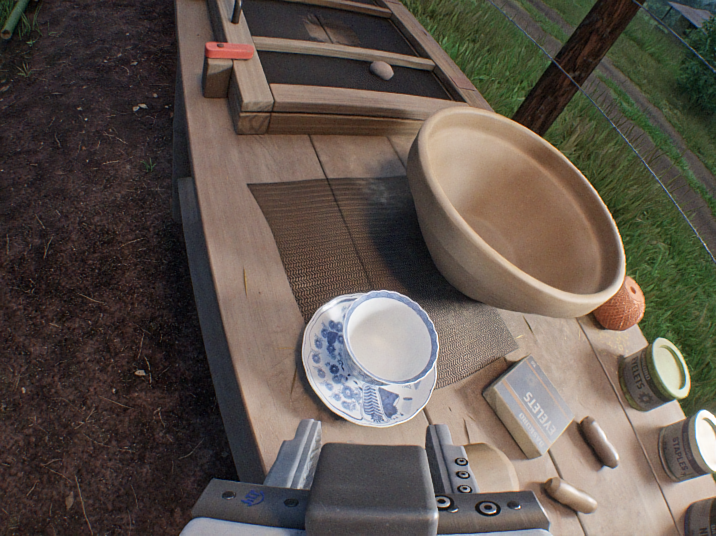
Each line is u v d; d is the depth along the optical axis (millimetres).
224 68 489
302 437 186
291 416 338
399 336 385
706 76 5944
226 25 543
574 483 395
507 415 397
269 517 109
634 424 475
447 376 416
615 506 394
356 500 90
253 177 470
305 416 342
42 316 965
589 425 424
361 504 88
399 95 588
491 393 406
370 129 582
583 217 513
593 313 551
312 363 357
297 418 339
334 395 351
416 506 88
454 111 468
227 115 514
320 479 98
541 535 100
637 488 419
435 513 87
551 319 523
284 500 118
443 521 110
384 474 102
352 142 572
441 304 467
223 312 367
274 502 117
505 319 491
